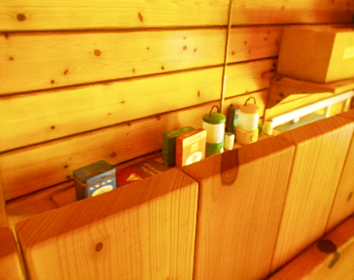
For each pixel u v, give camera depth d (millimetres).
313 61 1195
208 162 188
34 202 836
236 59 1194
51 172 839
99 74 835
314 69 1200
